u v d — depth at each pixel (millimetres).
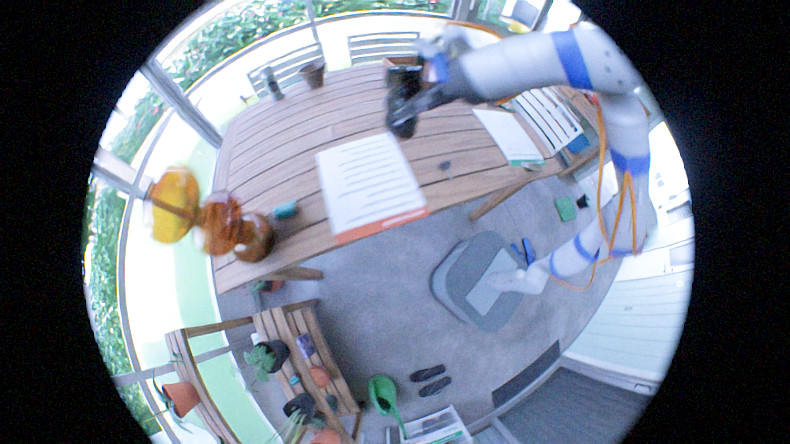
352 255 1107
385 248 1118
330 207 382
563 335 975
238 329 722
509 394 882
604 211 165
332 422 525
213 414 190
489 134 446
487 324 744
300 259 360
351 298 1054
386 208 383
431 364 970
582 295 1046
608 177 1463
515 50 66
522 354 964
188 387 182
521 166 420
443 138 432
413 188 394
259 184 397
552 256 364
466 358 975
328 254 1106
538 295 1058
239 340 689
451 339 1005
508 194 723
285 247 363
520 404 805
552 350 948
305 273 823
